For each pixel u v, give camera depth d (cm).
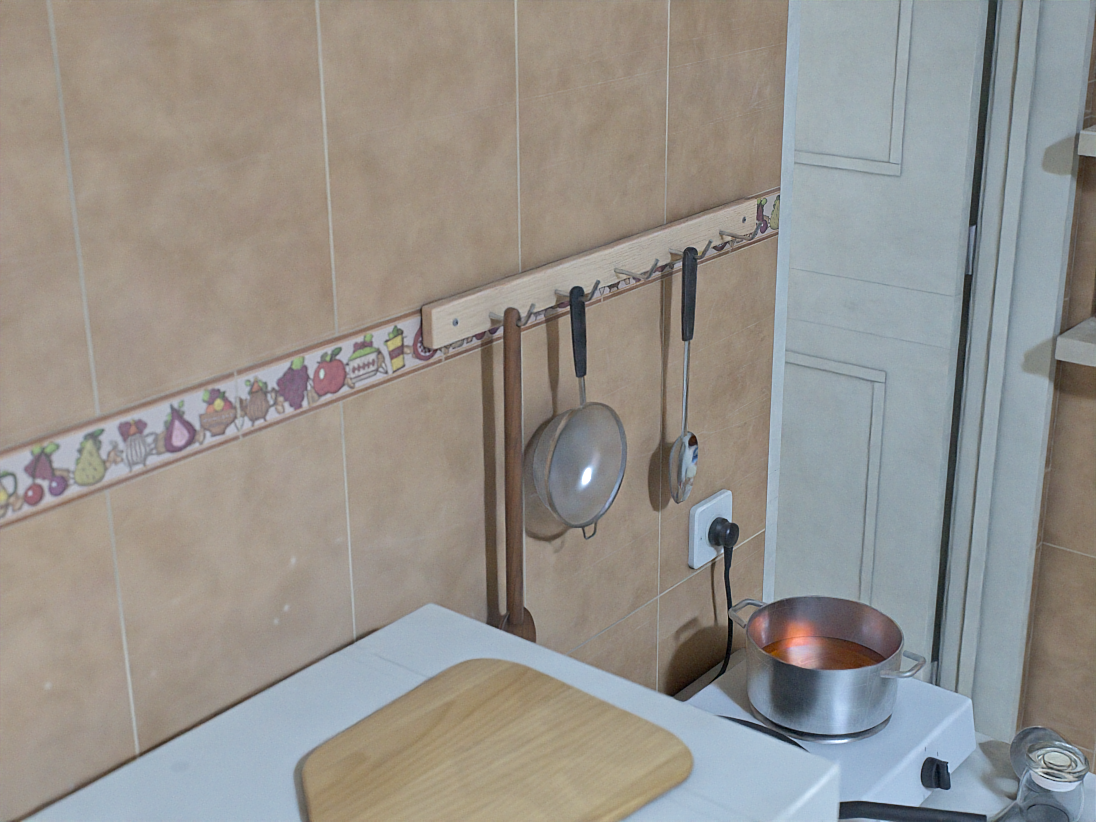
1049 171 268.7
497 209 151.5
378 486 146.8
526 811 110.1
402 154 139.7
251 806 113.0
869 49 276.5
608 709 122.6
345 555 145.3
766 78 184.4
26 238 111.9
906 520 299.5
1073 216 271.7
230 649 136.4
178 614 130.8
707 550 195.5
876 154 281.5
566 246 161.3
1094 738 300.5
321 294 135.7
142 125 117.5
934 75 270.7
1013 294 279.1
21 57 108.5
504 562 164.8
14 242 111.2
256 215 128.1
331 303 136.9
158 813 112.3
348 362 140.0
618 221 167.5
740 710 179.8
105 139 115.2
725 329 189.5
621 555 182.3
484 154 148.3
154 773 117.0
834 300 295.2
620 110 163.5
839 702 170.9
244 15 122.7
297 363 135.2
